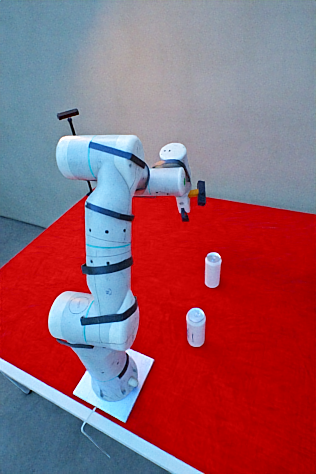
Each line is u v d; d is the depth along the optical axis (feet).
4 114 7.198
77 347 2.142
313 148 4.529
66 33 5.087
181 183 2.953
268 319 3.364
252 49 4.033
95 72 5.335
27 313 3.779
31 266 4.508
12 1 5.141
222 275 3.975
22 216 10.337
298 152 4.669
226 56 4.229
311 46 3.730
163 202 5.626
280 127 4.541
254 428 2.525
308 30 3.641
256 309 3.488
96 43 4.966
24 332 3.549
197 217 5.118
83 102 5.897
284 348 3.070
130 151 1.754
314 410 2.589
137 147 1.847
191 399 2.760
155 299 3.757
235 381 2.852
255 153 4.998
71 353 3.264
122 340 1.932
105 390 2.708
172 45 4.454
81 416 2.744
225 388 2.809
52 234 5.136
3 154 8.345
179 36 4.330
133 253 4.518
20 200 9.651
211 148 5.305
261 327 3.291
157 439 2.530
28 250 4.837
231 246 4.427
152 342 3.275
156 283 3.976
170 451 2.452
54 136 6.924
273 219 4.860
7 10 5.300
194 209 5.329
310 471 2.263
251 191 5.525
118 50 4.877
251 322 3.354
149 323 3.478
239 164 5.267
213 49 4.244
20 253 4.794
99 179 1.852
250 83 4.322
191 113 5.035
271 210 5.070
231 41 4.080
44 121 6.743
